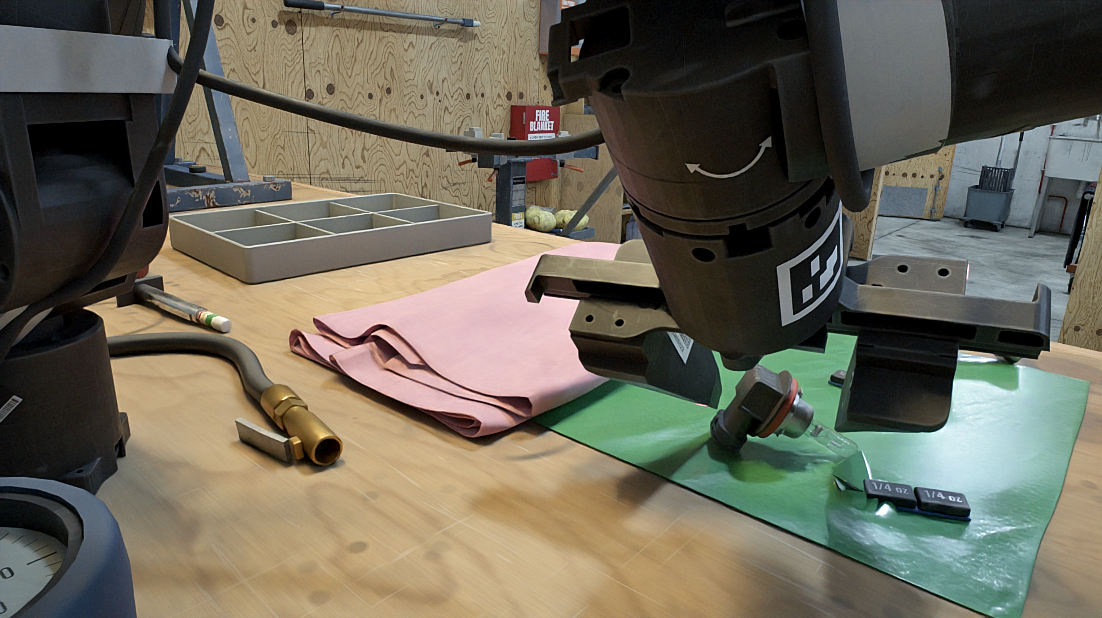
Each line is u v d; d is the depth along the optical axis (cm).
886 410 21.2
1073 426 32.8
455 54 285.8
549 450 29.6
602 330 25.0
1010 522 25.0
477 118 302.8
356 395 34.1
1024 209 622.9
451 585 21.3
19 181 19.4
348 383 35.5
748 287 18.5
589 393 35.0
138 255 24.8
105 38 21.4
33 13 19.8
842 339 44.2
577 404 33.7
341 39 245.9
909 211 650.8
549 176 332.3
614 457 29.2
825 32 11.9
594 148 238.4
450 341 36.5
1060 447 30.8
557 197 355.3
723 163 14.9
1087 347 250.1
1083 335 250.3
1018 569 22.5
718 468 28.3
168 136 23.1
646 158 15.5
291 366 37.3
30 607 11.8
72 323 25.5
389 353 36.8
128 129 23.1
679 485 27.2
